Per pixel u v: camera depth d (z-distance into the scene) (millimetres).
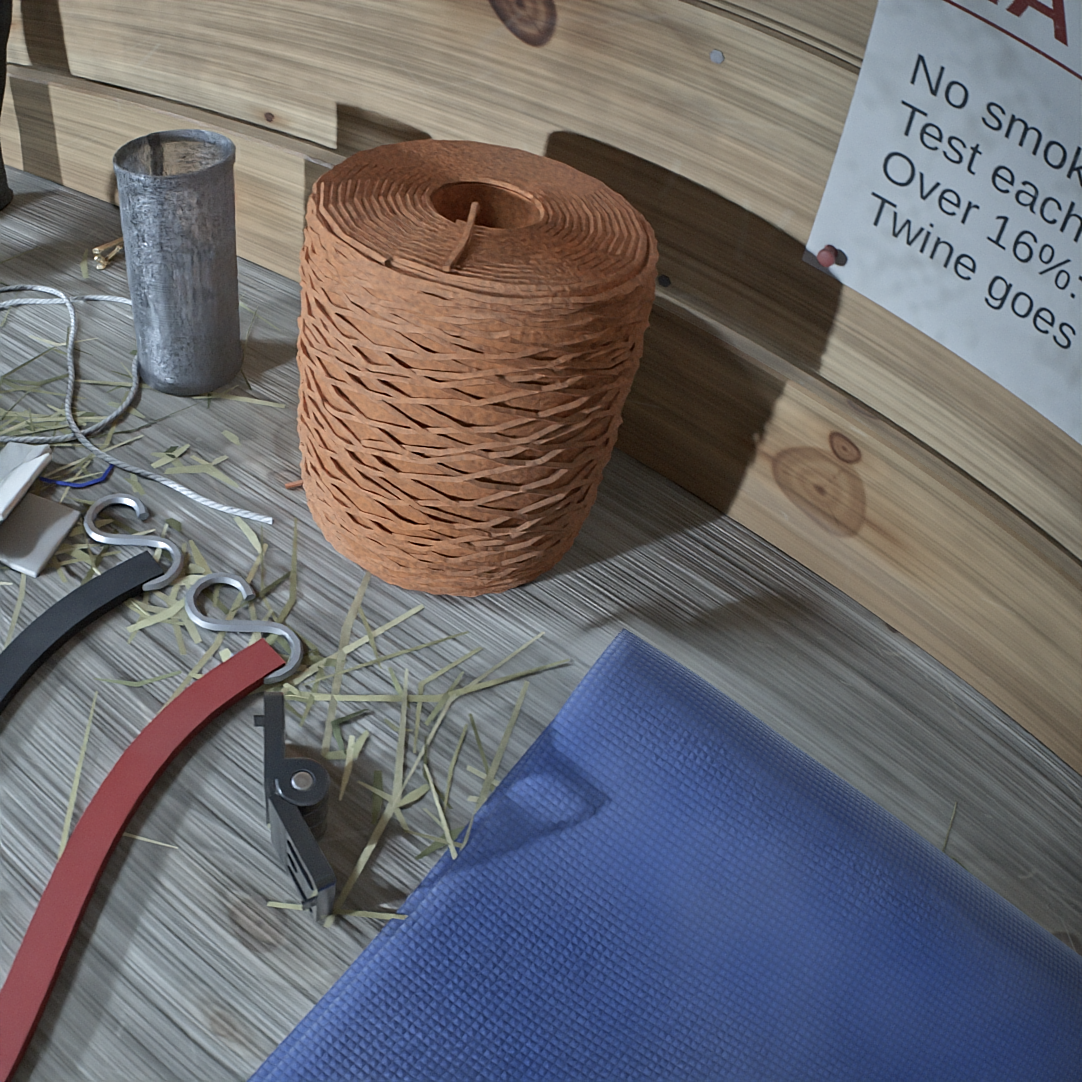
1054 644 357
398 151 373
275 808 333
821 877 331
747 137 348
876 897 324
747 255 391
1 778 383
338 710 406
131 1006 329
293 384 532
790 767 362
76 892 348
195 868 363
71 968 337
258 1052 320
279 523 468
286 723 402
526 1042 316
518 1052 314
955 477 365
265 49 497
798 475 427
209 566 452
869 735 398
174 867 363
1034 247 272
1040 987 292
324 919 351
